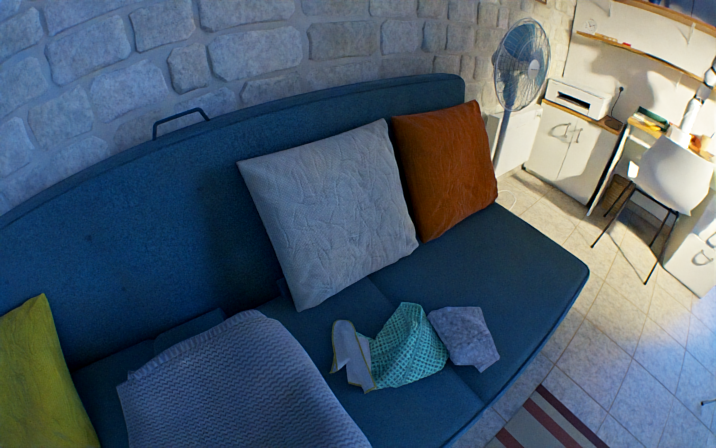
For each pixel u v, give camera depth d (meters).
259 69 0.658
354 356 0.560
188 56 0.531
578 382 0.786
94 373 0.463
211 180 0.582
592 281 1.162
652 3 0.790
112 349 0.552
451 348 0.543
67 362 0.463
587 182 1.561
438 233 0.840
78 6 0.298
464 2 0.885
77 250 0.432
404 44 0.862
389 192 0.698
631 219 1.531
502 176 1.881
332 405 0.416
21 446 0.183
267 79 0.689
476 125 0.839
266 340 0.486
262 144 0.608
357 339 0.586
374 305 0.683
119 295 0.536
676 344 0.762
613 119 1.477
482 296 0.690
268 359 0.458
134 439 0.316
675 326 0.837
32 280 0.361
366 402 0.497
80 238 0.433
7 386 0.227
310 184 0.576
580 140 1.503
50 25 0.276
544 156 1.798
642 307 0.979
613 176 1.546
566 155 1.637
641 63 1.154
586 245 1.366
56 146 0.422
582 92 1.365
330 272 0.644
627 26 1.112
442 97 0.861
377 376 0.520
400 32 0.827
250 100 0.692
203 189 0.584
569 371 0.832
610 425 0.611
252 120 0.576
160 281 0.587
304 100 0.638
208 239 0.630
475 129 0.834
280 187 0.551
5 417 0.189
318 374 0.478
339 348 0.585
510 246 0.827
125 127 0.526
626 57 1.232
